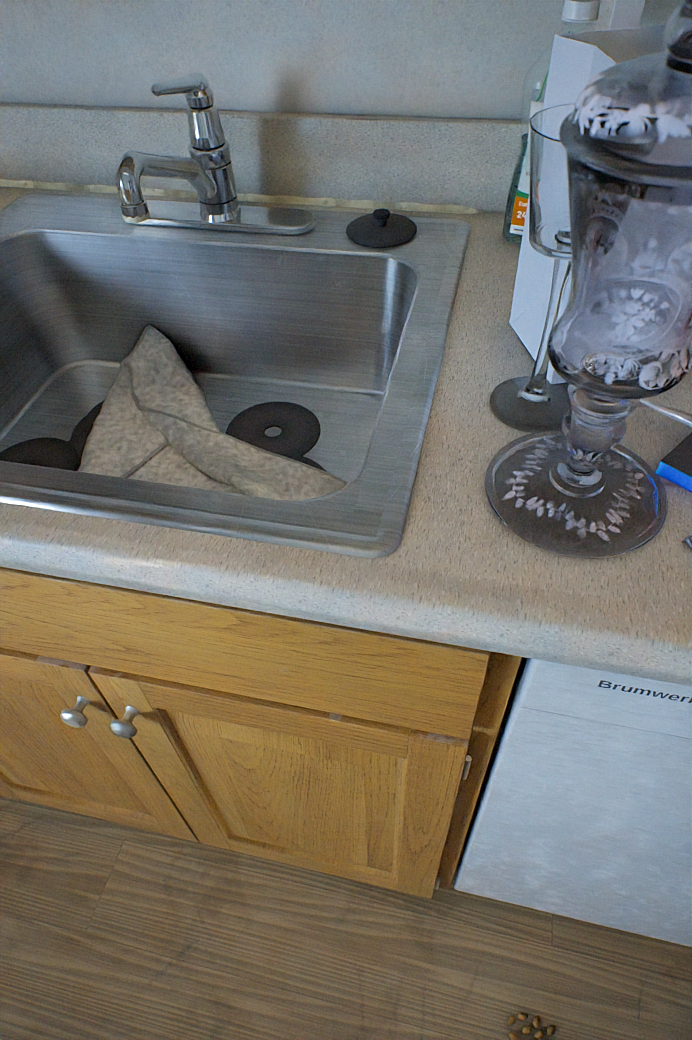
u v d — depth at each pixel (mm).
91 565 493
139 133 872
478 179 820
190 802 951
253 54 793
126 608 564
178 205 865
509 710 607
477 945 1090
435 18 728
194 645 587
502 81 757
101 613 581
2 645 683
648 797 645
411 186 844
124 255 855
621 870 811
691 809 643
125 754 855
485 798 744
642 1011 1025
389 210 863
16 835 1235
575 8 618
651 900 868
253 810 915
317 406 899
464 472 532
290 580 464
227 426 878
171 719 750
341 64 780
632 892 862
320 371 911
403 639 504
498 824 791
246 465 801
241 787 853
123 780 971
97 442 828
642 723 535
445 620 445
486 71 753
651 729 538
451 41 740
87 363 986
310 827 914
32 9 811
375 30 748
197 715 704
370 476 529
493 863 903
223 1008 1048
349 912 1129
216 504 515
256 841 1055
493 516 499
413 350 644
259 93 823
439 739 620
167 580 483
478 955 1081
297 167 858
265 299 853
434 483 525
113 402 883
